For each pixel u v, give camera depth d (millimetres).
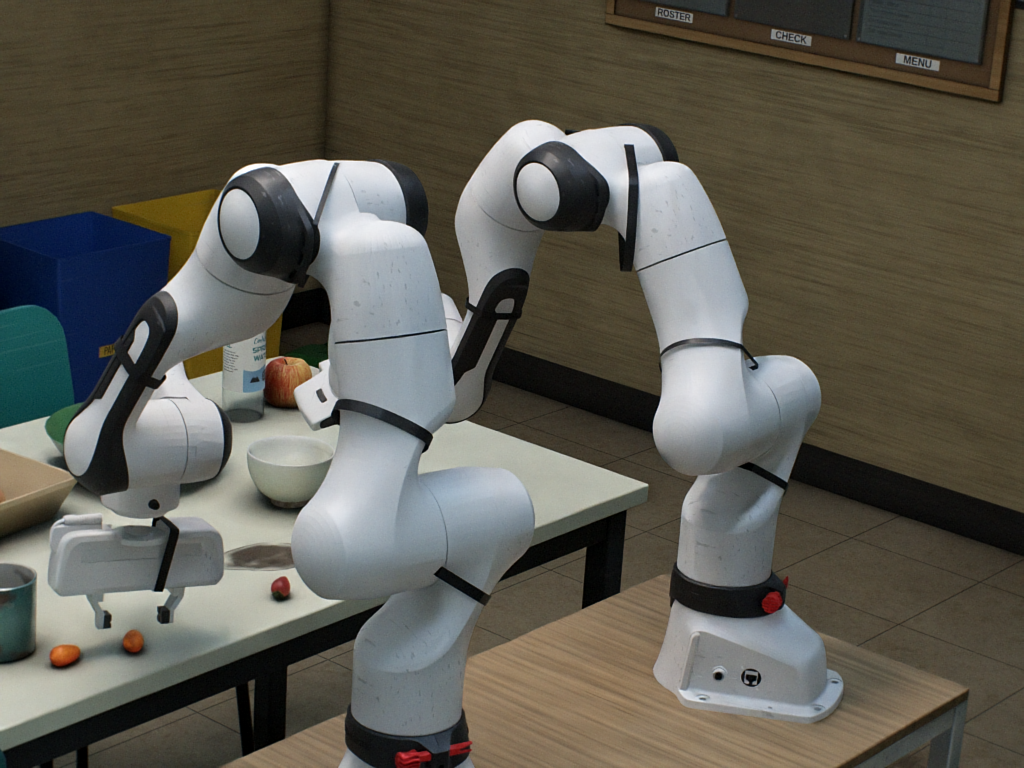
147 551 2619
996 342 5050
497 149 2731
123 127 5733
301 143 6226
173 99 5835
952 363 5134
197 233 5538
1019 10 4848
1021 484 5083
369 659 2226
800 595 4826
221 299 2342
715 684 2660
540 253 5865
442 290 6119
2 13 5364
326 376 2994
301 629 2782
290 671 4326
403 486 2152
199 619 2747
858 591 4867
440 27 5929
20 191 5538
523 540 2246
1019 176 4929
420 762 2231
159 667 2617
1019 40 4862
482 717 2590
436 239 6094
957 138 5008
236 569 2894
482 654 2748
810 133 5254
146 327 2373
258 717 3872
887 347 5238
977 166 4990
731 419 2525
